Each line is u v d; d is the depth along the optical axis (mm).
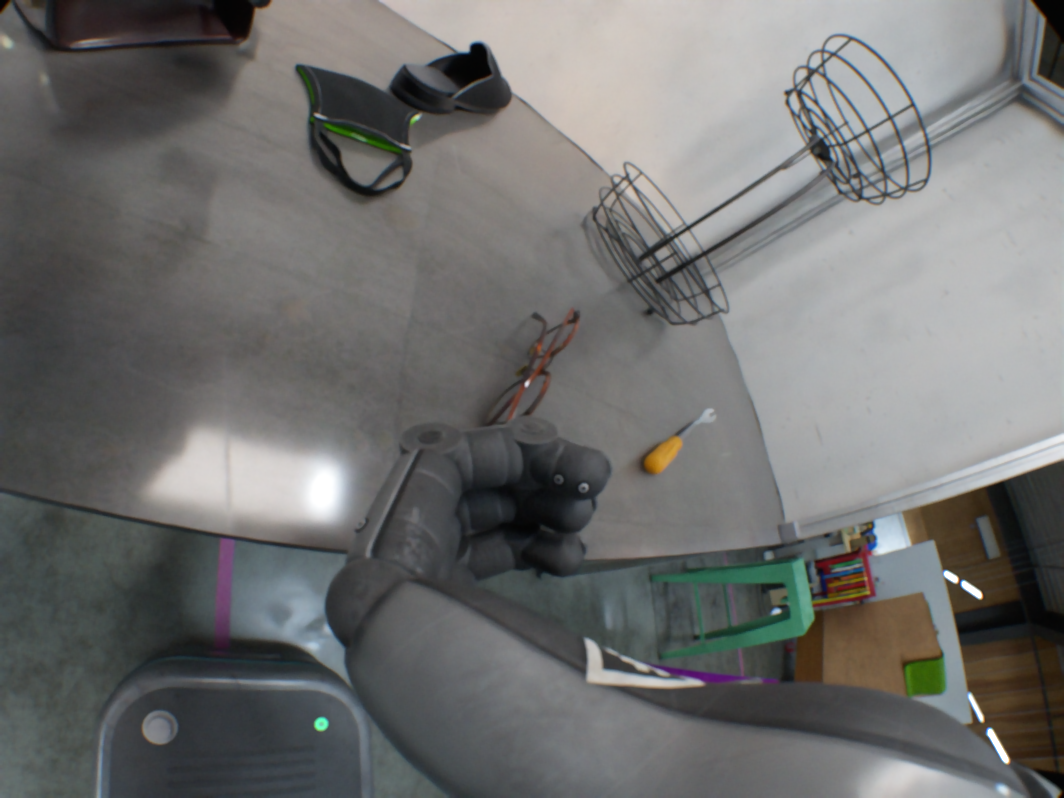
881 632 2016
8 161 81
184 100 155
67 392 92
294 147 208
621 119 648
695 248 951
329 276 197
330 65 266
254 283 164
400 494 75
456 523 105
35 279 88
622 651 1288
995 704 4359
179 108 152
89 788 290
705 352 677
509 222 358
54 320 92
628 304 484
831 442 670
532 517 113
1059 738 3032
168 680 339
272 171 190
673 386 483
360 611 52
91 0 95
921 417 532
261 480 139
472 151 372
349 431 176
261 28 220
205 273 146
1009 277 416
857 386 654
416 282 242
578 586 1269
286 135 206
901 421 562
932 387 519
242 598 622
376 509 72
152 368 119
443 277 262
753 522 540
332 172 222
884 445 586
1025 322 387
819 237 756
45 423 84
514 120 515
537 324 318
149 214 130
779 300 830
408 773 667
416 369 217
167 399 121
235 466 133
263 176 184
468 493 110
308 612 702
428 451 89
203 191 154
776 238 864
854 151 621
